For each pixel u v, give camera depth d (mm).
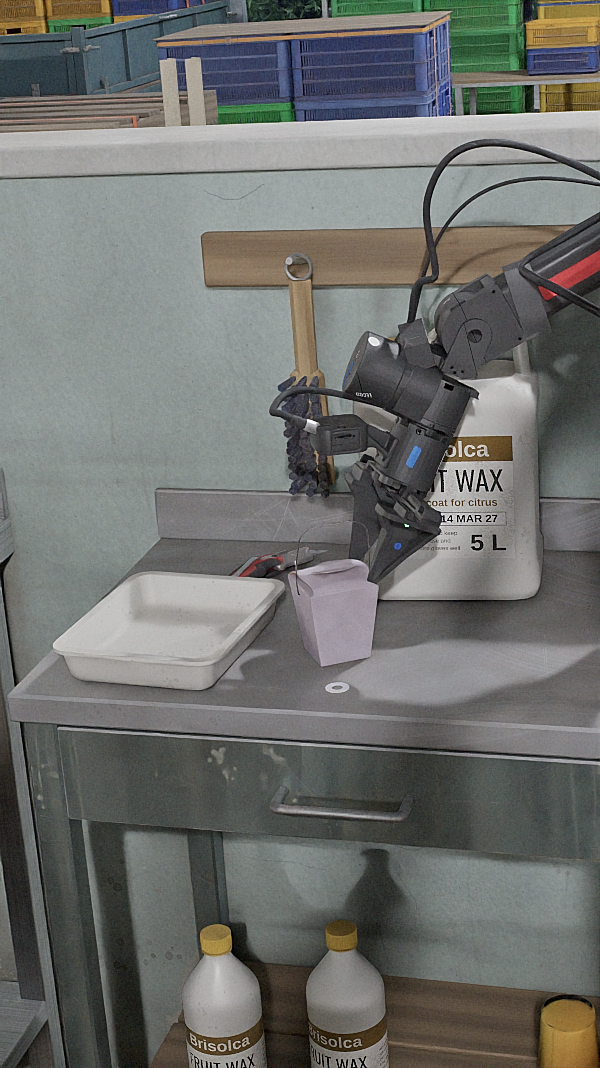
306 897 2194
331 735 1584
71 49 8588
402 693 1607
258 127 1957
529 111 11807
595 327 1845
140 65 9417
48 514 2103
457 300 1605
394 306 1897
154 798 1665
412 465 1630
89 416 2043
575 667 1635
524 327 1594
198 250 1935
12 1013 2269
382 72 8005
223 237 1903
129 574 1950
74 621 2146
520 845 1575
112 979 2323
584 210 1806
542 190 1811
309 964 2228
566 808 1550
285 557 1929
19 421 2070
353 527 1706
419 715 1561
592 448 1892
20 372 2047
